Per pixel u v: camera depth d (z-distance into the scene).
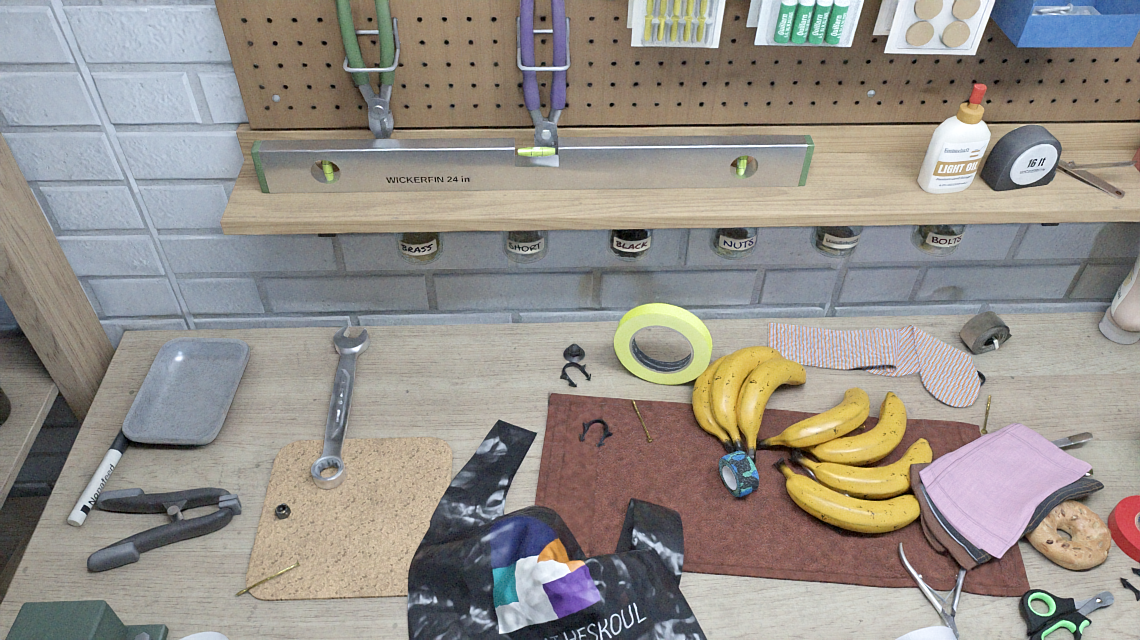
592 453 1.051
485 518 0.985
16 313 1.041
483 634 0.886
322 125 0.975
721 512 0.995
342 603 0.913
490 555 0.912
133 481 1.016
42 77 0.947
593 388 1.130
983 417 1.106
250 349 1.169
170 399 1.100
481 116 0.976
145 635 0.863
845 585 0.937
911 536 0.977
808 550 0.962
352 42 0.874
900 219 0.965
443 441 1.060
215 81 0.959
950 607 0.921
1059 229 1.166
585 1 0.887
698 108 0.981
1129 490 1.031
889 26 0.881
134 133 1.004
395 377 1.138
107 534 0.966
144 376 1.132
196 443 1.030
